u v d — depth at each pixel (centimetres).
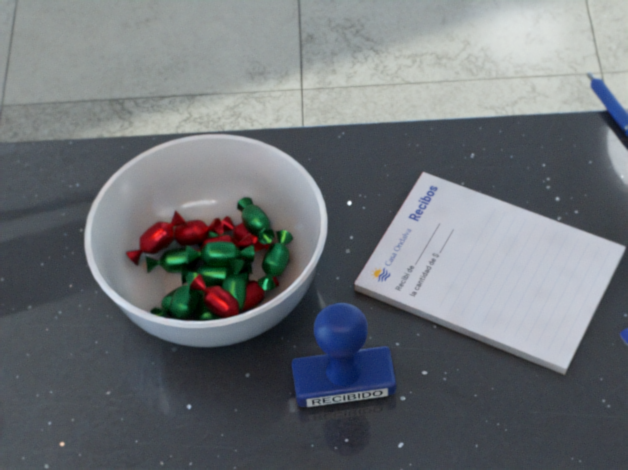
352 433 75.0
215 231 78.8
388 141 87.3
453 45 249.3
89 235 75.3
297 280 73.1
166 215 81.5
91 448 74.9
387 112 240.2
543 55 247.1
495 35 250.4
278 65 247.7
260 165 79.9
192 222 79.4
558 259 80.4
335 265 81.7
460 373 77.0
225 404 76.3
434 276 80.0
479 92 242.3
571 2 254.9
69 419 76.0
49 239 83.5
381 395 75.6
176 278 80.5
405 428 75.1
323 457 74.2
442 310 78.6
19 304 80.7
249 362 77.9
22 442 75.3
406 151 86.8
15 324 79.9
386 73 245.7
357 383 74.9
